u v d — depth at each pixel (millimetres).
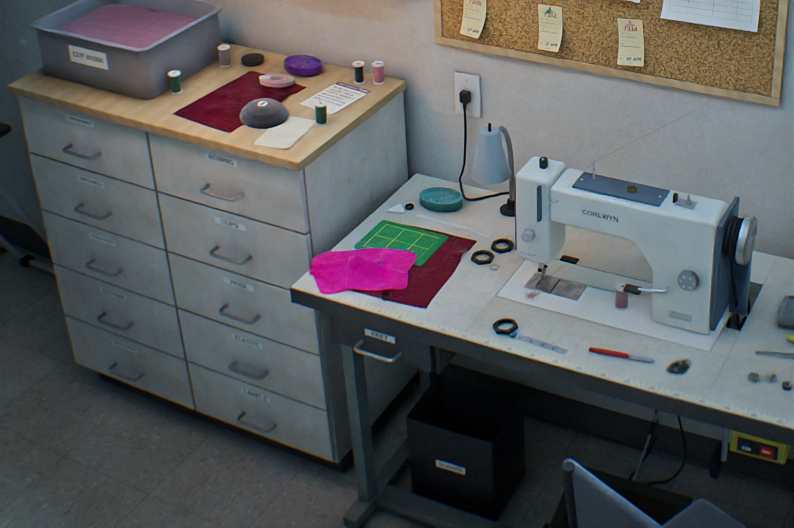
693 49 2633
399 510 2853
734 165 2708
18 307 3629
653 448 3104
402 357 2478
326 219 2727
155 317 3004
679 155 2757
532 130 2900
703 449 3039
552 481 3004
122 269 2989
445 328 2409
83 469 2976
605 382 2267
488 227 2771
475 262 2632
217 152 2682
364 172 2859
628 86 2747
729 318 2512
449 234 2740
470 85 2917
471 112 2945
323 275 2571
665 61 2672
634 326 2422
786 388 2229
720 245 2296
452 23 2869
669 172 2785
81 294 3108
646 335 2395
